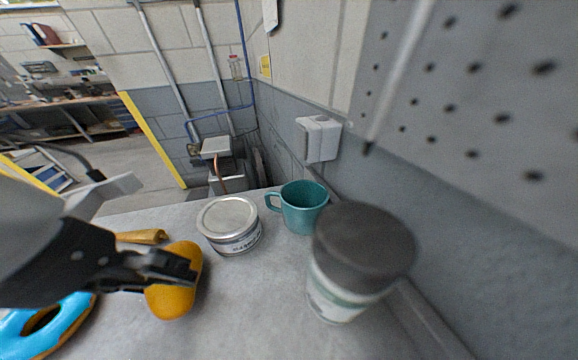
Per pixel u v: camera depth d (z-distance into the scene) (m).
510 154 0.086
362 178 0.241
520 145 0.082
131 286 0.172
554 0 0.065
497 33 0.081
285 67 0.451
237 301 0.235
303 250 0.290
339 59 0.229
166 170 2.200
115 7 0.915
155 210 0.406
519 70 0.077
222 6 0.988
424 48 0.111
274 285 0.248
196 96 1.264
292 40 0.365
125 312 0.235
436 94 0.111
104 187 0.181
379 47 0.143
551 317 0.099
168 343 0.205
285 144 0.668
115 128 3.525
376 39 0.144
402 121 0.139
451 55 0.099
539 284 0.100
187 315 0.227
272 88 0.657
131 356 0.198
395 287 0.192
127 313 0.234
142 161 2.489
